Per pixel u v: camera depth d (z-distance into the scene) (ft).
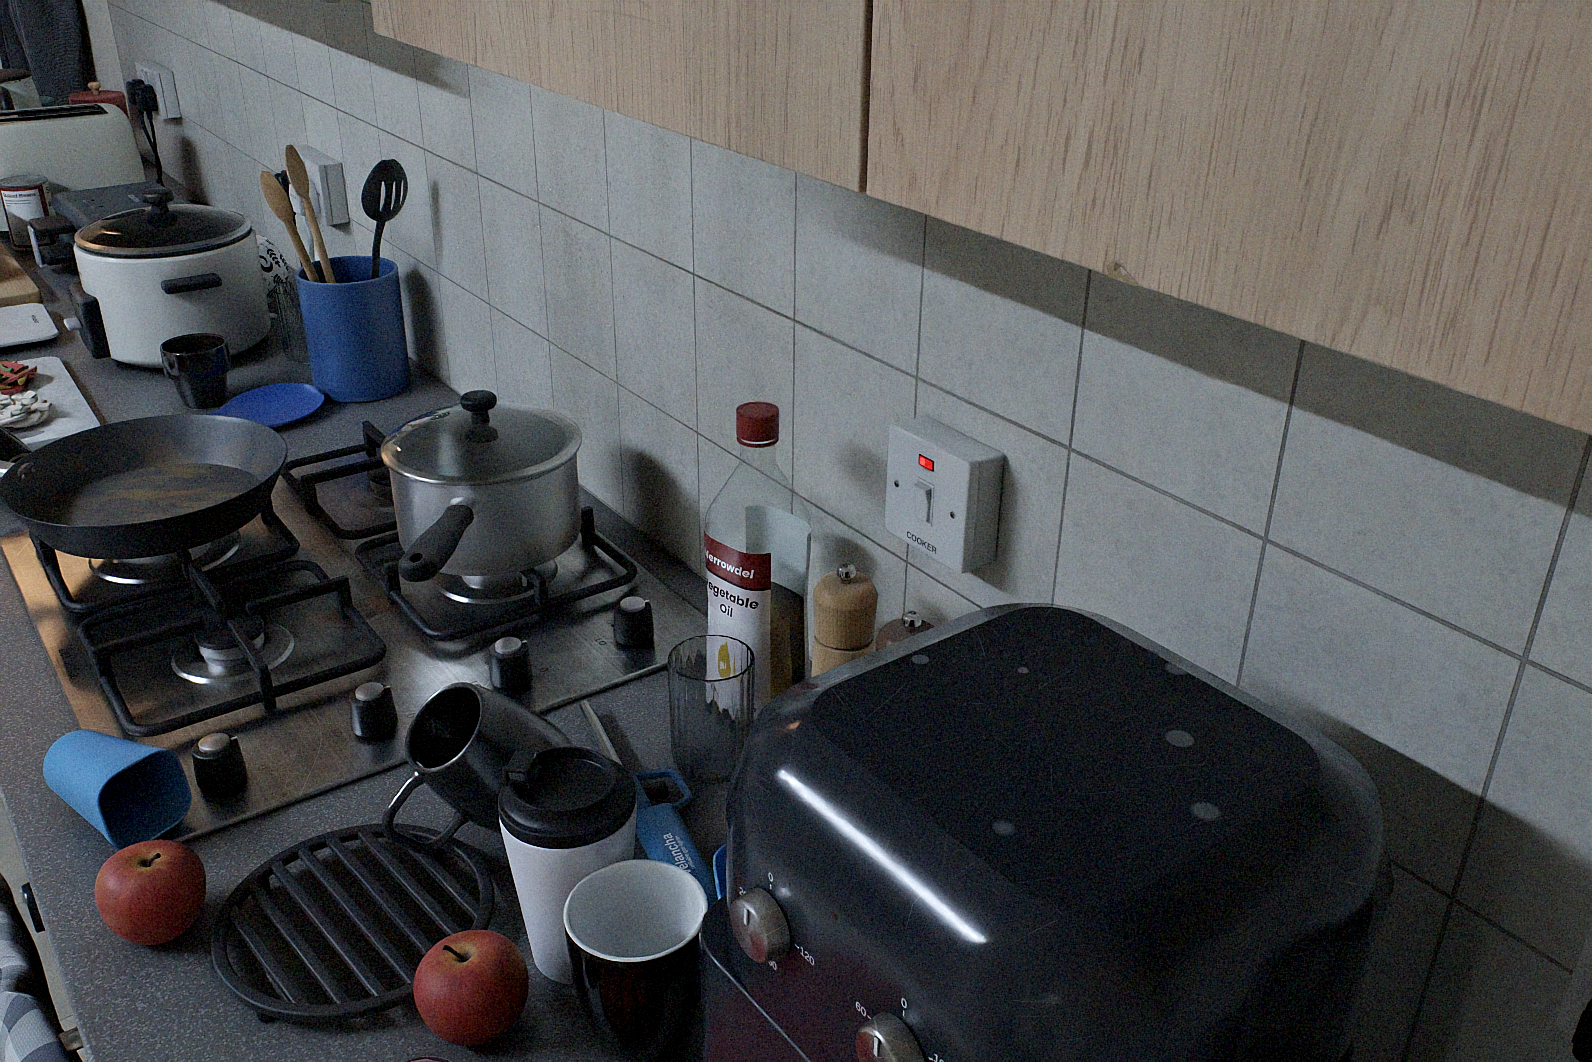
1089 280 2.743
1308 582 2.501
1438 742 2.367
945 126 1.531
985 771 1.957
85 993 2.857
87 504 4.467
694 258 3.960
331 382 5.675
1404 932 2.531
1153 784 1.935
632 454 4.620
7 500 4.219
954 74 1.498
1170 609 2.798
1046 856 1.798
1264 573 2.578
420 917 3.064
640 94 2.048
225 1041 2.750
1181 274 1.318
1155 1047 1.681
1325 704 2.542
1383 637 2.402
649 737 3.671
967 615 2.417
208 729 3.644
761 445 3.377
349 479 5.014
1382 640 2.405
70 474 4.561
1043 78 1.396
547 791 2.772
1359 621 2.434
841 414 3.565
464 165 5.135
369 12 5.510
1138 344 2.683
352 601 4.242
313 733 3.634
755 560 3.425
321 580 4.261
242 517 4.309
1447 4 1.046
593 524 4.549
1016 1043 1.681
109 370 6.012
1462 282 1.094
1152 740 2.027
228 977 2.822
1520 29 1.008
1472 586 2.238
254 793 3.410
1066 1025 1.661
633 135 4.060
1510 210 1.048
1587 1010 2.067
